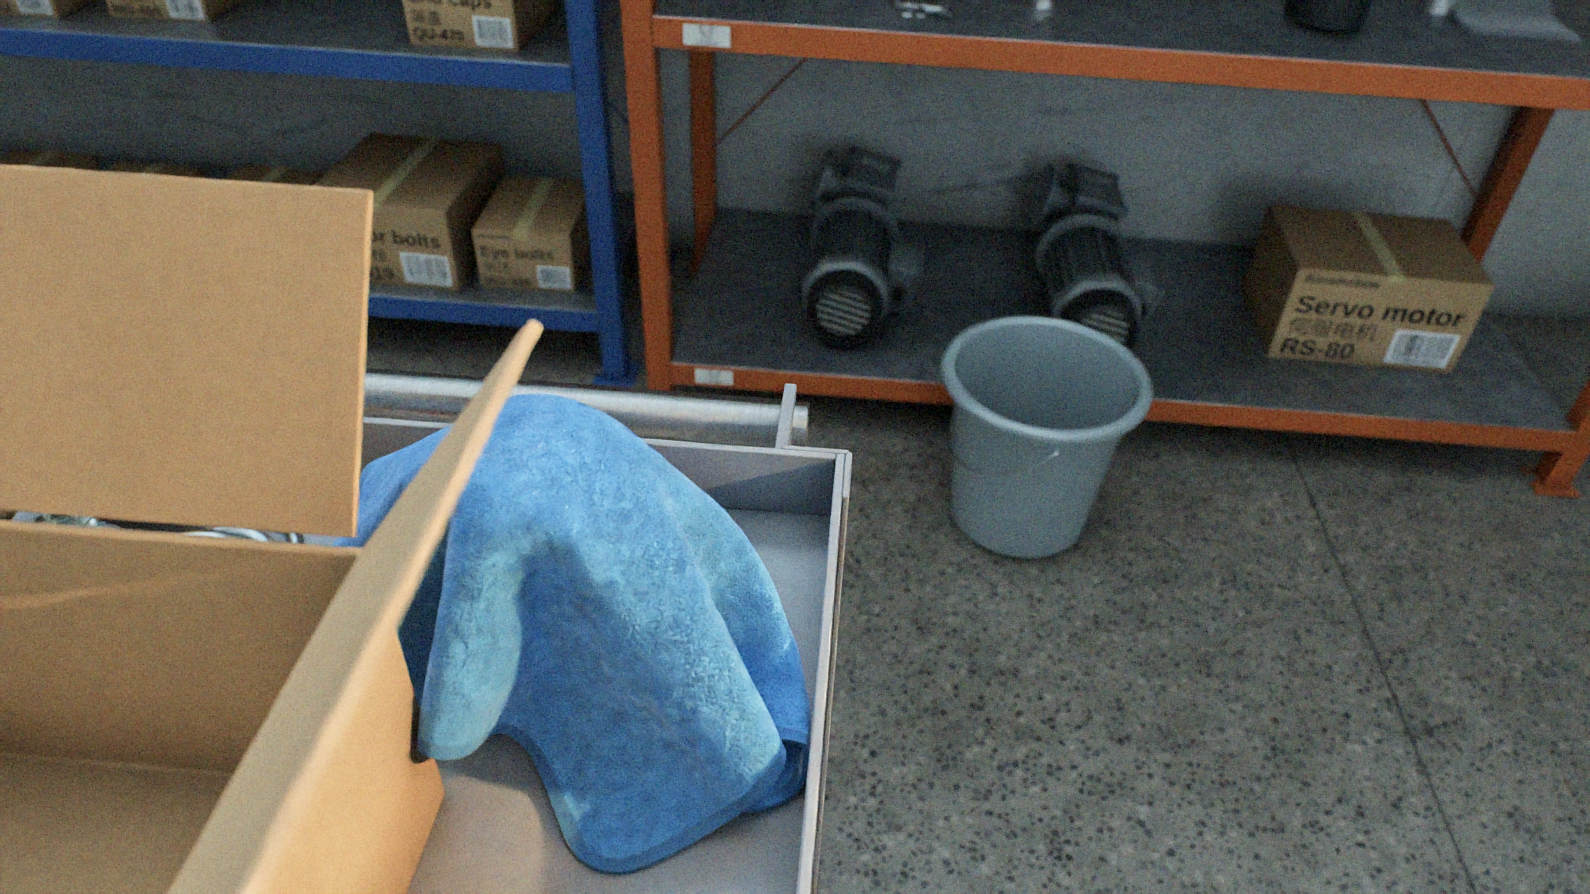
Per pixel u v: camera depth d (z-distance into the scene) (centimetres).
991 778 130.9
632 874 36.3
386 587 19.4
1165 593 155.6
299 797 15.3
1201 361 180.0
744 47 140.8
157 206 30.3
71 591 32.4
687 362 173.9
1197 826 127.0
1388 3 156.1
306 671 23.8
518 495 34.5
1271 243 184.9
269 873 14.5
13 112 214.6
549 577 35.4
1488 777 133.8
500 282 184.0
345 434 30.6
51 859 35.4
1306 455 181.2
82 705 36.1
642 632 35.2
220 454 30.8
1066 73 139.8
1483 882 123.0
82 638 33.9
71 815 36.7
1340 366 180.6
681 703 35.8
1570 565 163.4
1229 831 126.7
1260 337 185.8
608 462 36.4
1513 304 217.1
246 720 36.0
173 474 30.8
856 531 162.9
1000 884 120.5
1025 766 132.4
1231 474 176.6
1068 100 197.7
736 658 36.3
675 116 205.2
